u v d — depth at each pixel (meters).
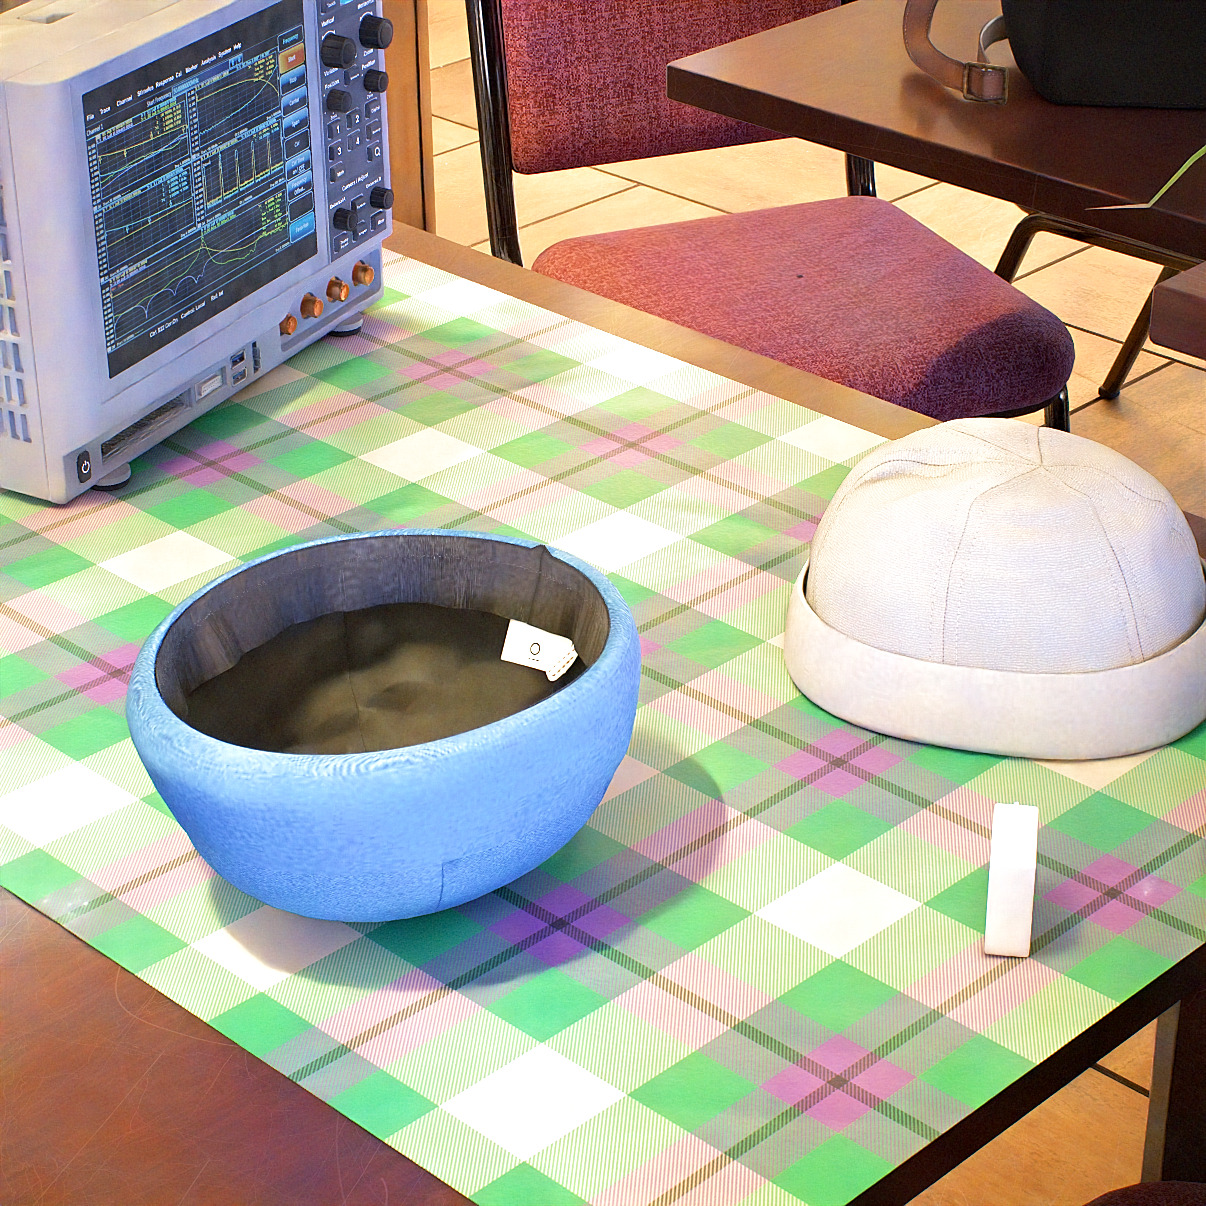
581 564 1.225
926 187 4.094
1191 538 1.333
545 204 4.043
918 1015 1.120
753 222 2.652
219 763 1.091
